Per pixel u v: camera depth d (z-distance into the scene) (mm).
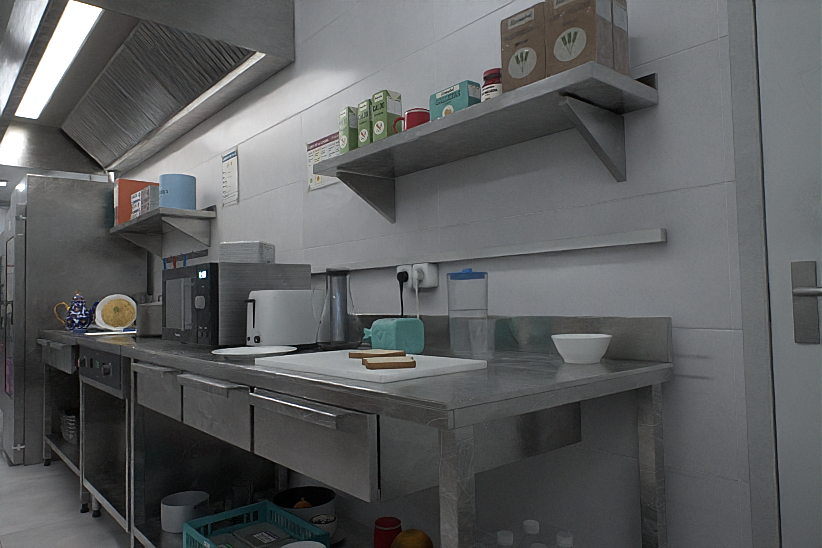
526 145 1658
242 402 1380
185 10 2374
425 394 920
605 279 1461
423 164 1907
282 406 1157
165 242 4110
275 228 2831
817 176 1117
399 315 1997
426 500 1966
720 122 1255
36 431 3775
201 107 3299
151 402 1922
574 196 1534
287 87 2755
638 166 1398
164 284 2253
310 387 1133
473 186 1816
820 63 1116
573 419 1378
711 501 1260
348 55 2361
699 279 1285
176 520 2079
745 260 1207
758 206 1189
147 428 2280
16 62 2819
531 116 1423
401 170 1989
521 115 1414
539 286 1617
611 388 1120
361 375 1099
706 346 1272
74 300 3454
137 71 3377
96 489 2624
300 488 2285
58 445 3430
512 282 1691
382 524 1850
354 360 1320
